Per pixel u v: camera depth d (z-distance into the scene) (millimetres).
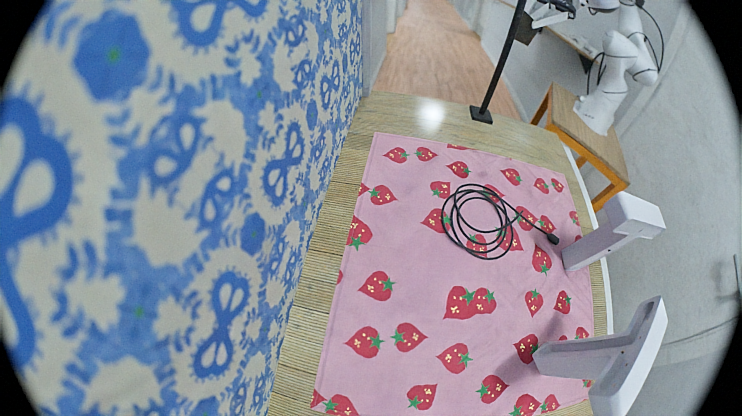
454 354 264
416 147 453
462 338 275
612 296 591
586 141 482
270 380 234
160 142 77
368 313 297
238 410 153
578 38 656
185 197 102
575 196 399
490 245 344
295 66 192
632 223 152
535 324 274
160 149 79
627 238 183
